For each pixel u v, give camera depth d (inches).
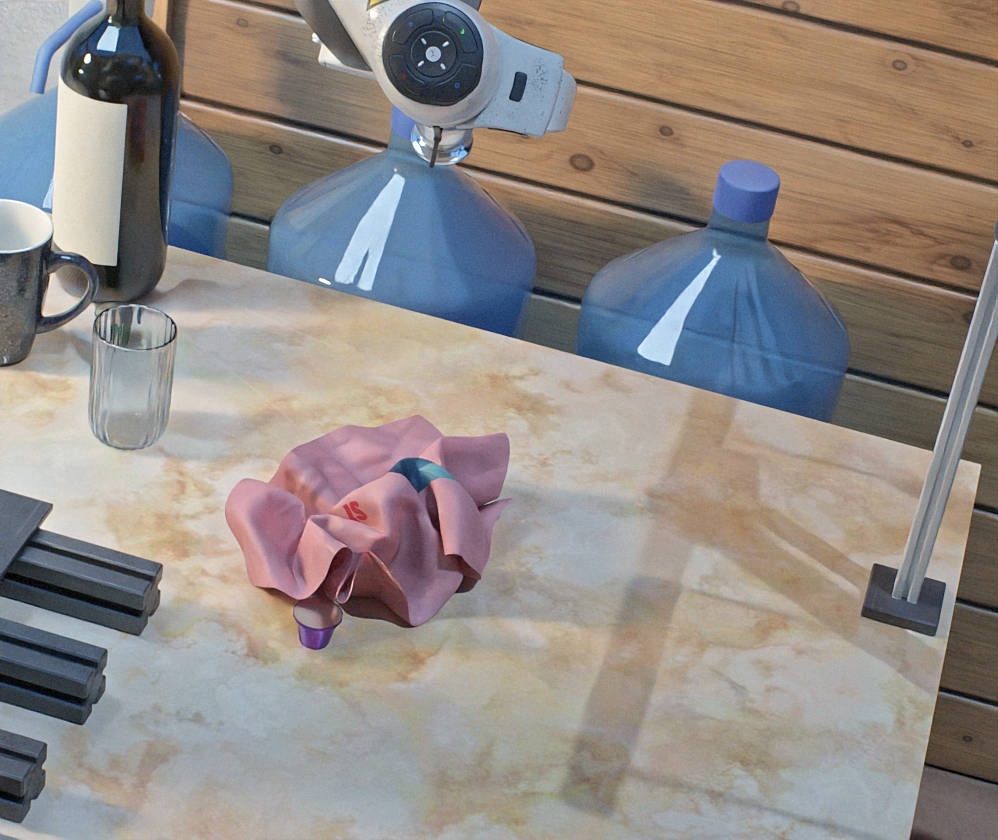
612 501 80.37
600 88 101.21
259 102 104.96
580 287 106.02
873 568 78.70
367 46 67.94
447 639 73.60
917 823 112.07
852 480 83.29
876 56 97.39
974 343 72.25
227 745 68.58
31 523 72.25
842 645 76.07
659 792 69.57
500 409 83.68
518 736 70.60
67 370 81.89
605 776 69.78
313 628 71.55
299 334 85.59
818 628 76.57
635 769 70.19
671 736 71.55
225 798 66.91
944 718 113.52
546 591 76.11
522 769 69.52
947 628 77.51
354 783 68.09
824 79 98.41
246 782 67.52
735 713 72.77
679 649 74.78
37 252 79.00
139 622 71.38
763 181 93.14
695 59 99.25
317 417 81.77
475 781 68.85
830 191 100.96
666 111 100.82
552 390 85.05
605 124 101.73
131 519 76.03
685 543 79.11
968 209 99.95
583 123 101.94
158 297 86.19
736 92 99.59
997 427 104.89
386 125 104.13
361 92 103.58
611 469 81.80
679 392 86.09
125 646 71.28
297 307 86.95
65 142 82.08
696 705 72.81
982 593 109.45
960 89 97.30
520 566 76.93
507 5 99.92
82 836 65.01
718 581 77.76
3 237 81.52
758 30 97.97
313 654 72.18
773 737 72.15
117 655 70.92
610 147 102.23
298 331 85.74
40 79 89.88
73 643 68.66
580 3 99.14
